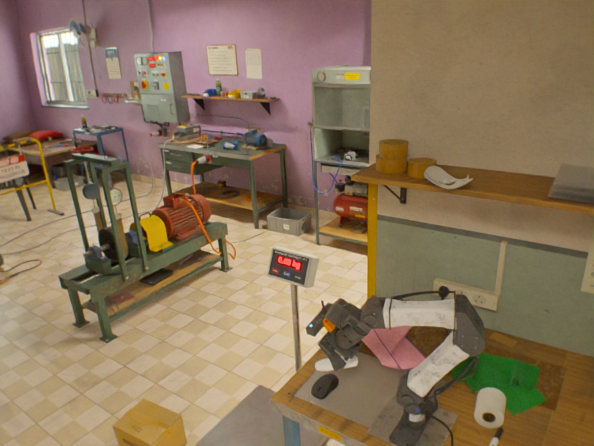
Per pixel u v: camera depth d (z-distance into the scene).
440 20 1.503
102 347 3.085
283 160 5.011
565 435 1.270
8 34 7.179
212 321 3.317
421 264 1.850
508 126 1.498
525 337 1.710
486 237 1.665
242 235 4.758
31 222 5.367
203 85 5.433
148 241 3.397
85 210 5.680
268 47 4.753
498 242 1.647
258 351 2.977
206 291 3.719
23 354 3.020
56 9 6.554
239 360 2.903
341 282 3.761
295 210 4.924
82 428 2.412
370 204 1.884
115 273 3.162
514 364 1.562
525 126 1.470
